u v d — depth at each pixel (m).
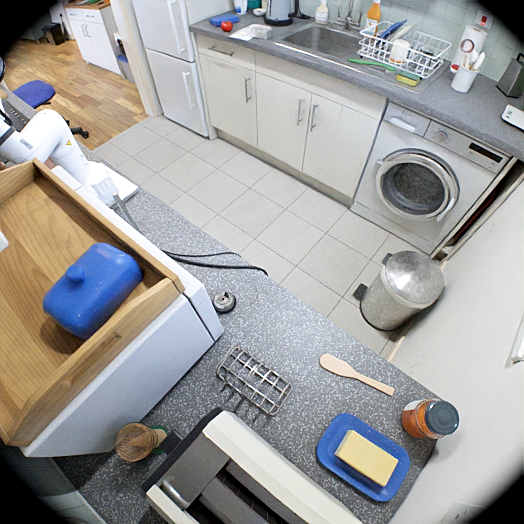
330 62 1.338
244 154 2.328
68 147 0.682
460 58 1.281
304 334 0.647
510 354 0.499
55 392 0.301
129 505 0.469
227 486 0.357
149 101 2.472
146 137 2.460
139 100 2.795
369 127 1.445
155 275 0.422
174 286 0.389
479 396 0.507
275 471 0.366
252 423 0.553
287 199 2.073
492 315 0.682
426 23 1.353
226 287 0.707
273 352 0.626
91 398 0.352
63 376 0.299
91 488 0.479
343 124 1.532
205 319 0.508
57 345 0.365
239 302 0.687
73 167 0.723
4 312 0.387
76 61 3.427
